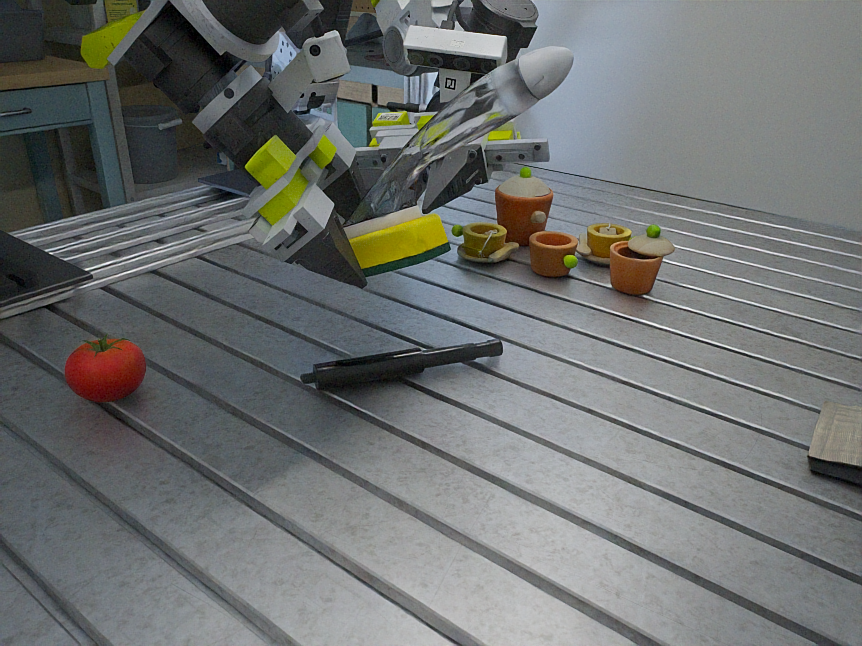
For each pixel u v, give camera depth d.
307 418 0.540
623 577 0.405
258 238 0.459
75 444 0.504
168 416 0.538
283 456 0.497
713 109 1.045
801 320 0.718
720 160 1.064
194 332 0.673
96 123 1.778
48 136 2.150
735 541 0.433
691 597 0.393
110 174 1.846
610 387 0.592
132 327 0.668
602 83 1.135
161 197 0.978
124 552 0.413
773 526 0.446
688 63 1.044
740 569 0.412
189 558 0.410
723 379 0.613
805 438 0.532
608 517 0.449
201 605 0.380
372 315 0.704
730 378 0.610
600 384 0.596
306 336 0.665
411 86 1.334
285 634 0.365
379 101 1.585
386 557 0.414
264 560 0.410
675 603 0.389
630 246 0.761
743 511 0.458
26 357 0.636
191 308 0.708
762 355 0.649
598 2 1.094
